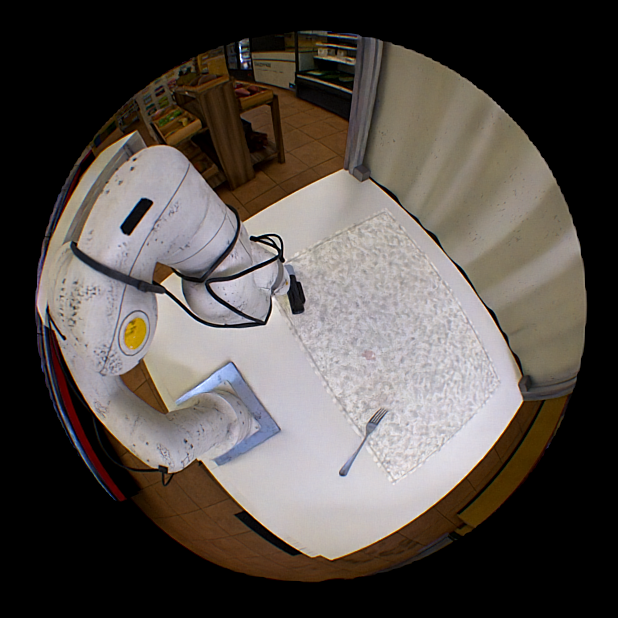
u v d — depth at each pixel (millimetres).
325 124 1899
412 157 458
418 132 382
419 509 378
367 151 568
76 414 750
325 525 379
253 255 313
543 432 751
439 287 534
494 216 353
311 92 1868
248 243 246
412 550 806
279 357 497
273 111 1182
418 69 207
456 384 468
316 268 546
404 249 561
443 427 441
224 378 471
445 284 536
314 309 520
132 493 805
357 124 453
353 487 413
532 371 420
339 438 448
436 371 479
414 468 416
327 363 489
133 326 109
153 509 918
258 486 414
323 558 864
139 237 103
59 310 79
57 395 561
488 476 999
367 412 459
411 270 545
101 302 87
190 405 384
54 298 81
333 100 1773
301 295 507
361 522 378
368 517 383
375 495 403
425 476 410
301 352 500
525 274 346
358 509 392
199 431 268
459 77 131
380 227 578
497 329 506
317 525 379
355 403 465
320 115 1962
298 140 1809
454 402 457
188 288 211
